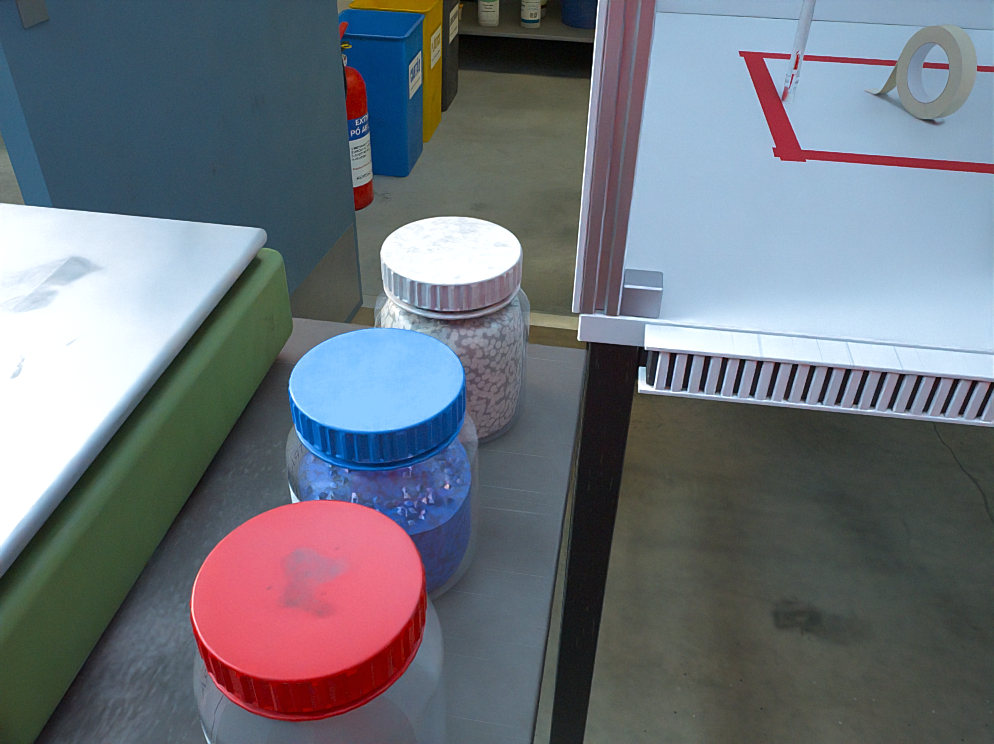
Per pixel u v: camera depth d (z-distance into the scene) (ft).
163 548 1.406
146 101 3.954
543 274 7.583
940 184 2.835
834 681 4.416
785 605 4.792
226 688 0.863
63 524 1.117
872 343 2.116
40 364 1.293
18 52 3.186
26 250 1.565
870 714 4.272
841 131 3.191
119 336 1.354
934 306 2.236
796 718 4.248
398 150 8.937
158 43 3.969
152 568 1.373
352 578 0.922
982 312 2.217
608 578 4.922
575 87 11.466
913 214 2.657
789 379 2.105
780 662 4.500
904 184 2.830
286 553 0.948
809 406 2.129
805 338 2.126
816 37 4.149
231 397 1.539
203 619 0.877
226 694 0.882
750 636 4.625
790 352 2.078
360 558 0.944
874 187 2.808
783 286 2.302
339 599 0.900
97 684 1.208
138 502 1.261
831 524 5.285
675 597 4.823
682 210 2.651
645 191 2.754
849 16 4.356
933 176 2.885
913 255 2.450
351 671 0.838
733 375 2.109
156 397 1.325
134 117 3.890
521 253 1.498
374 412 1.143
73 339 1.346
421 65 9.046
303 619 0.879
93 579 1.167
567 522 5.260
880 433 5.974
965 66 3.074
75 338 1.348
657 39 4.078
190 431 1.398
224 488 1.517
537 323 6.976
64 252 1.561
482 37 13.192
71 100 3.490
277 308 1.705
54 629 1.092
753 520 5.300
